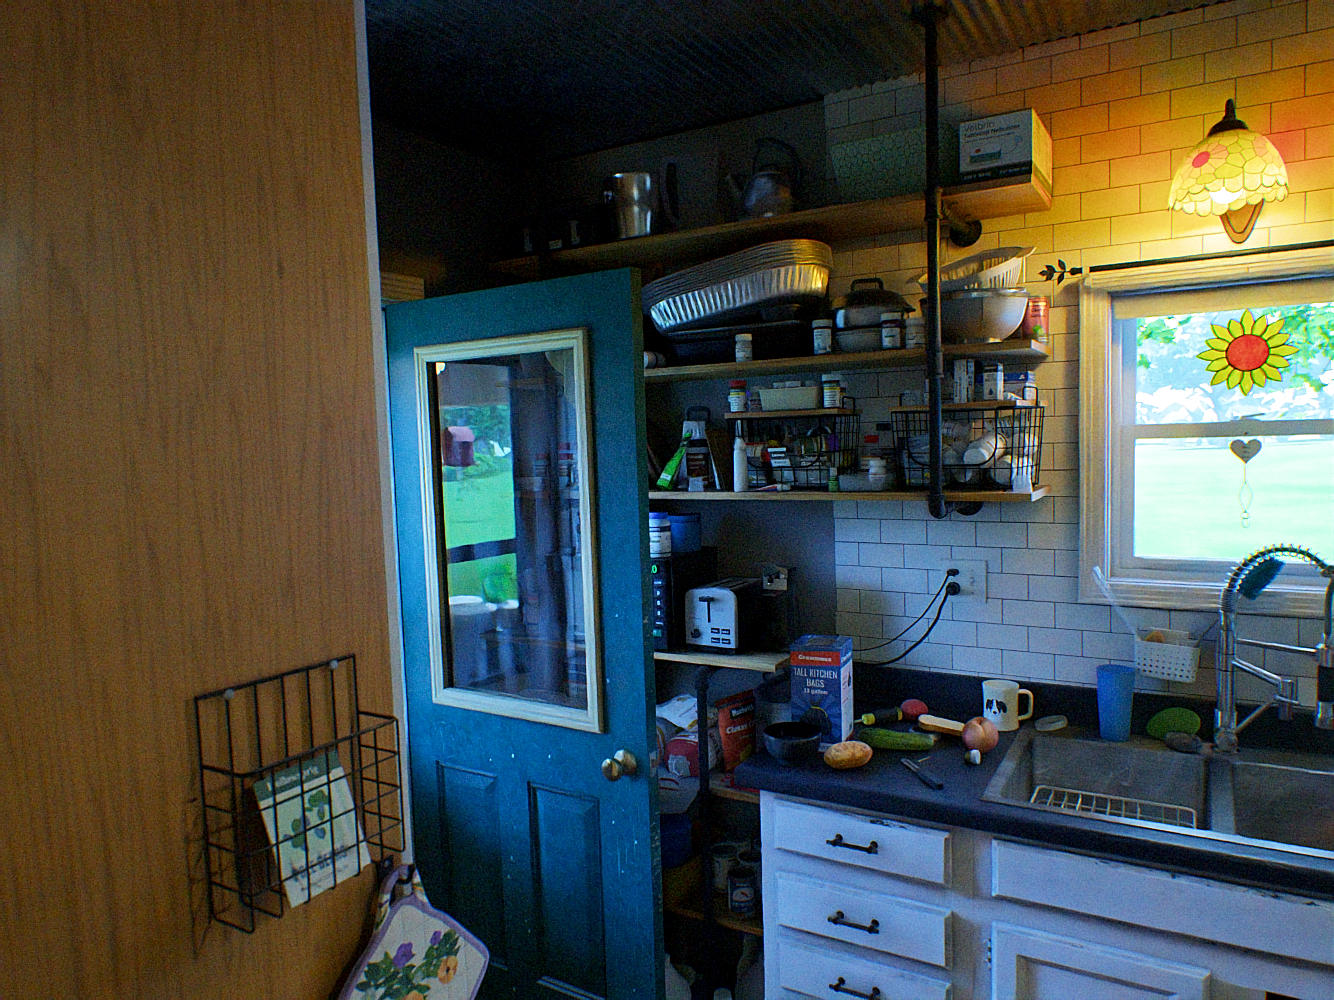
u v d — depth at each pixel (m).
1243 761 1.952
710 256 2.598
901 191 2.108
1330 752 1.959
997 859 1.747
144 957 0.748
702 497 2.386
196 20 0.777
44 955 0.682
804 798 1.966
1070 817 1.710
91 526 0.708
